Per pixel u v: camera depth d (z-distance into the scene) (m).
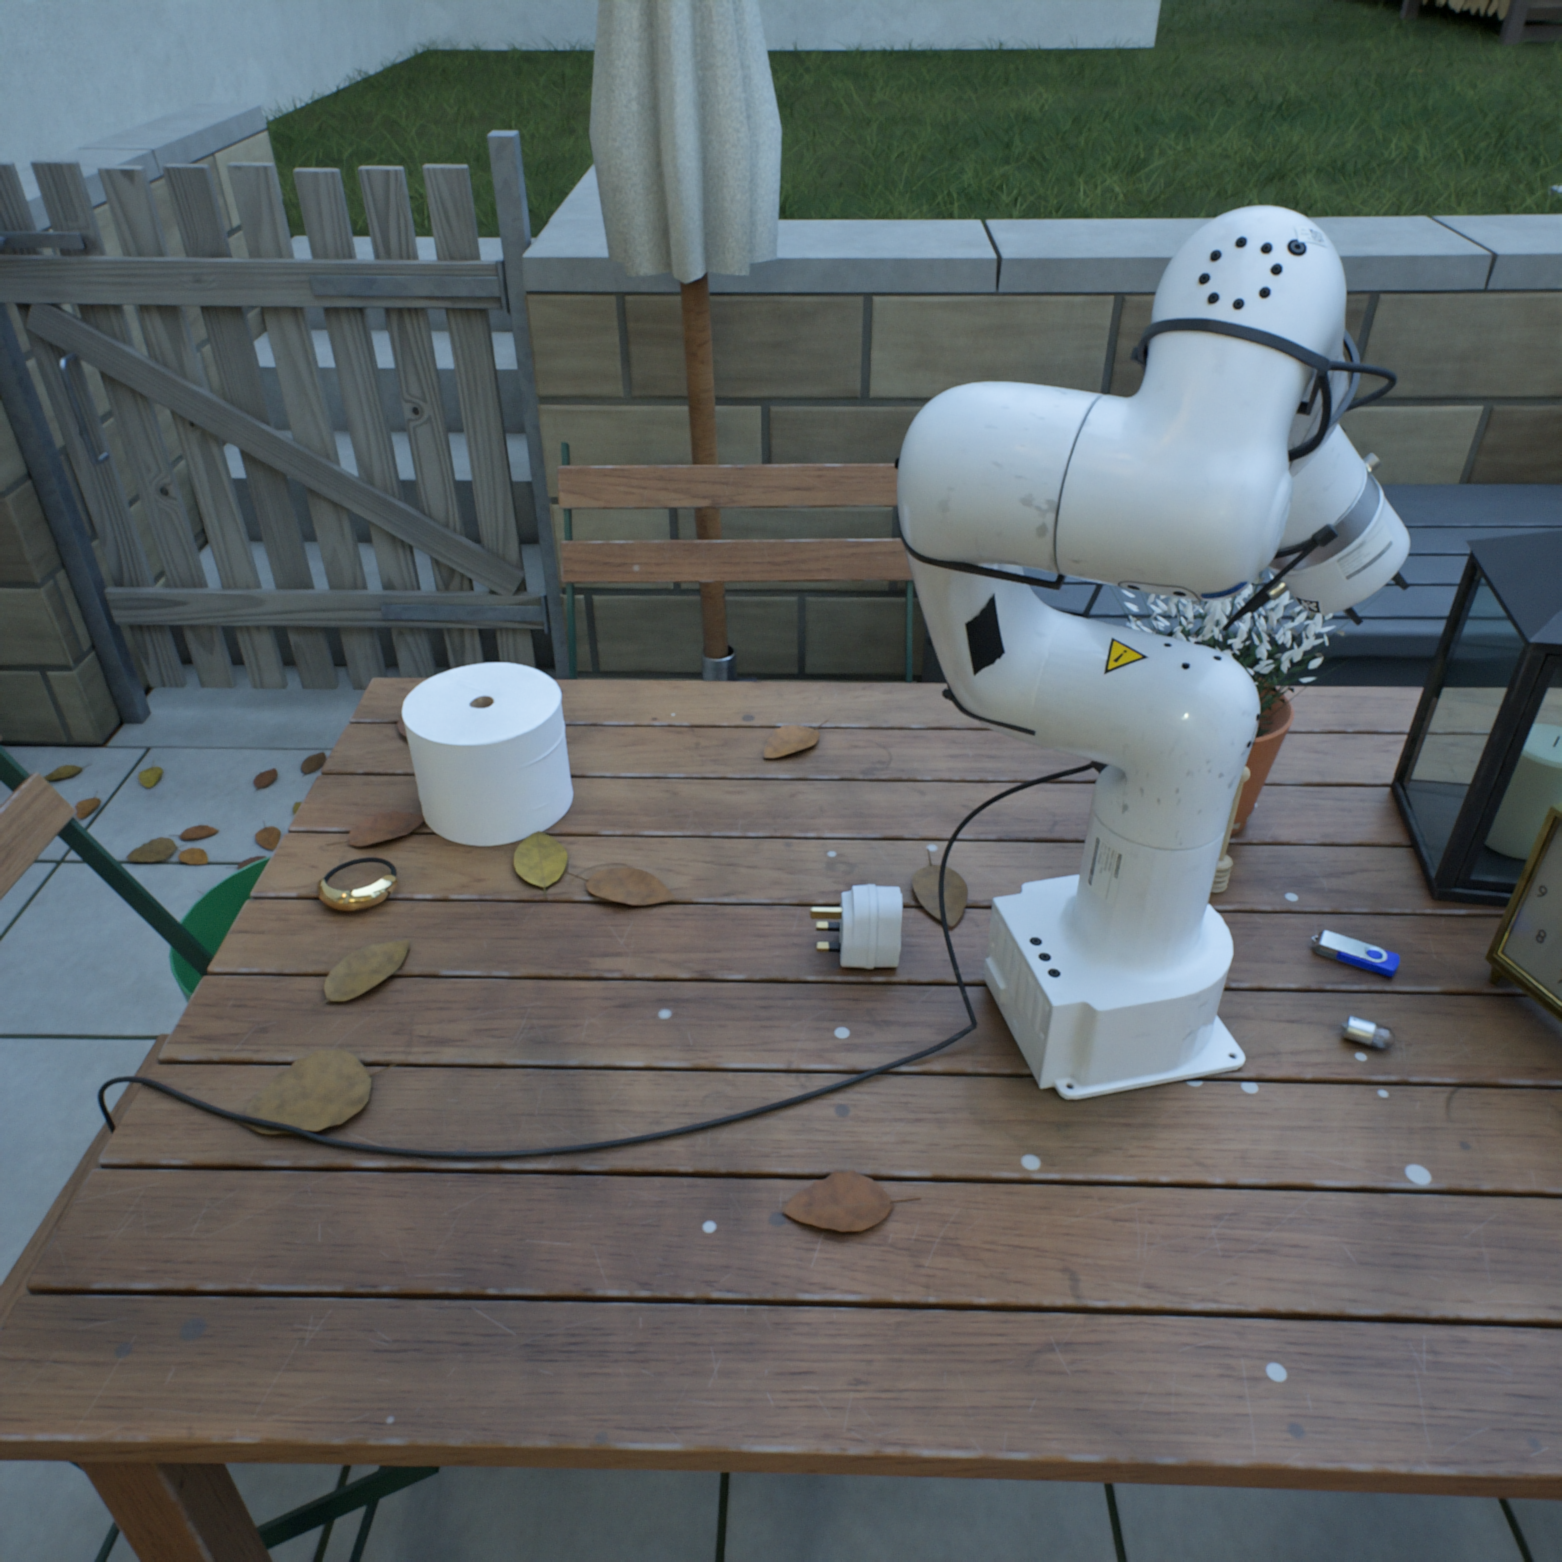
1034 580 0.590
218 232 2.019
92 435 2.219
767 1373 0.668
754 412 2.055
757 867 1.008
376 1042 0.858
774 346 1.994
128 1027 1.870
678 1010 0.881
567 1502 1.323
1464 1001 0.886
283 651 2.709
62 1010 1.900
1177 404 0.522
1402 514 1.918
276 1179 0.769
